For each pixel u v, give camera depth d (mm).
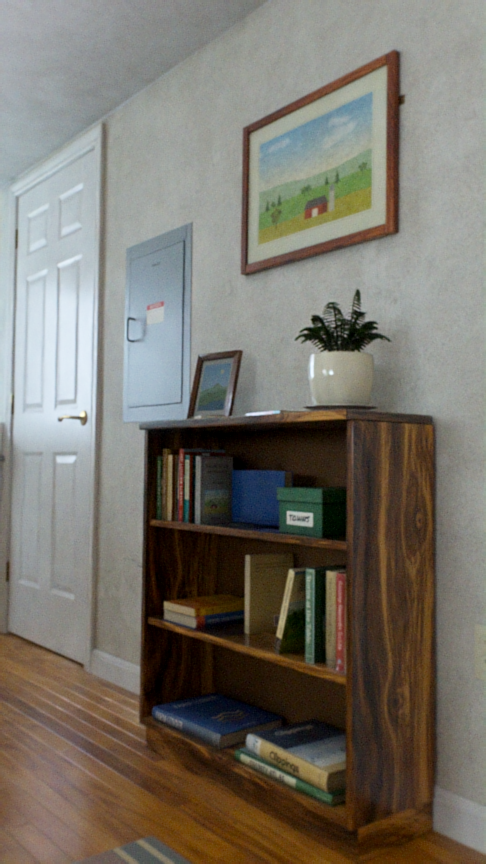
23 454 3536
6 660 3097
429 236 1789
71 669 2972
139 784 1920
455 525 1701
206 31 2442
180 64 2635
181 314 2562
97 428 2975
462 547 1685
